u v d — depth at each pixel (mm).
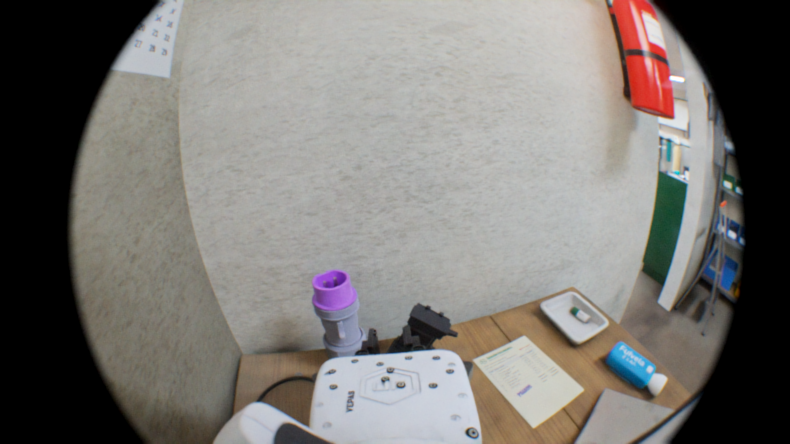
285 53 305
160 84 205
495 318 495
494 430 278
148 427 101
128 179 171
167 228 268
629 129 507
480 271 516
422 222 451
